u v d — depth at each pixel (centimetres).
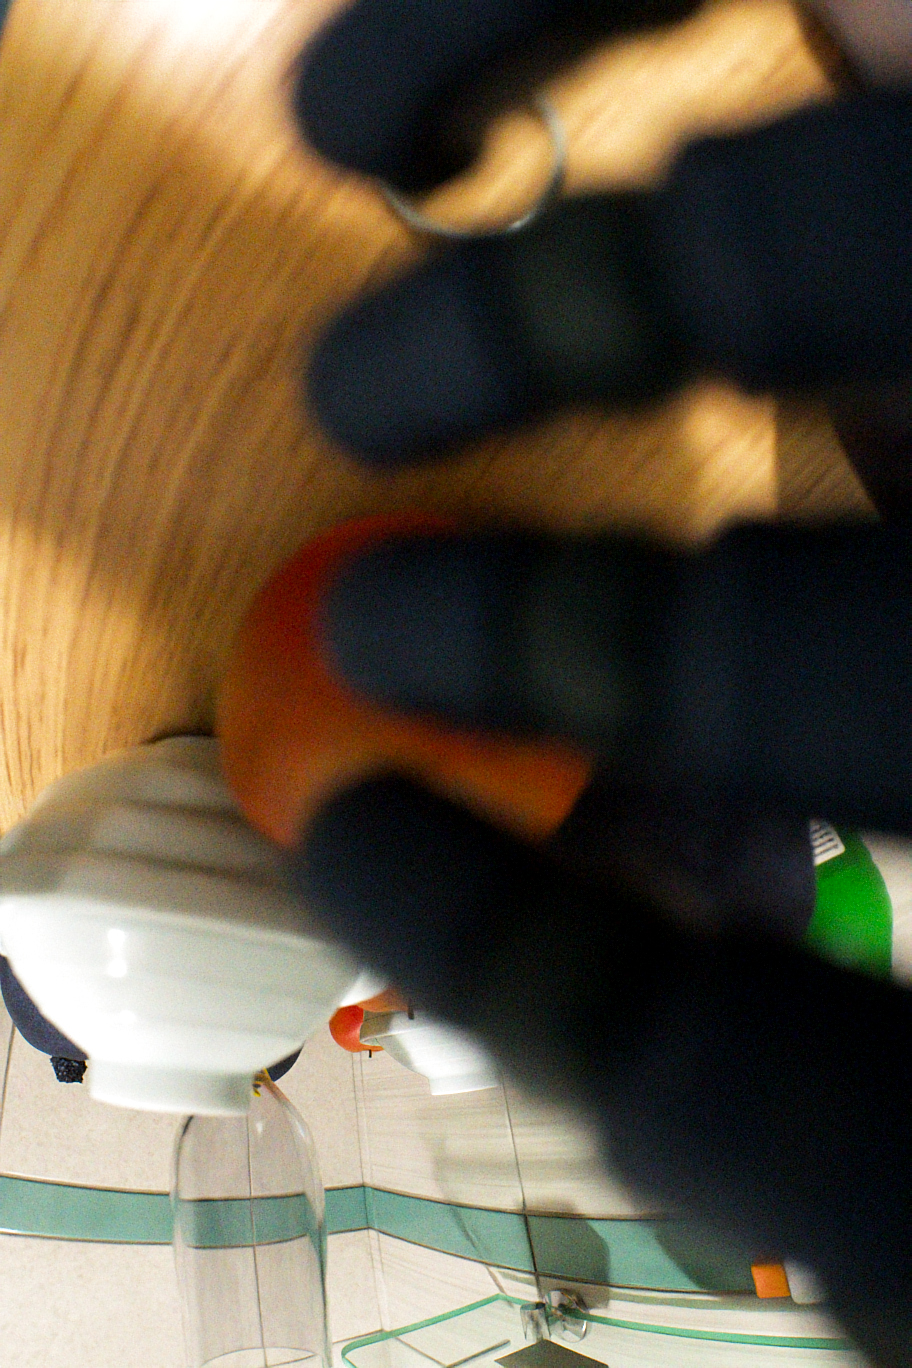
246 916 8.3
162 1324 17.5
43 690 12.0
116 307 6.3
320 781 6.1
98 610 10.6
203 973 8.2
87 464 8.1
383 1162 37.9
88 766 10.2
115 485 8.6
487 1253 24.2
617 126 5.3
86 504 8.7
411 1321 24.1
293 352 7.6
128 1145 29.0
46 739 13.4
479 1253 24.7
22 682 11.6
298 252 6.4
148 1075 7.6
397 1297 26.8
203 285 6.4
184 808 9.6
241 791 7.0
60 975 7.3
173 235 5.7
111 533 9.3
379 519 7.3
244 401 8.1
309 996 9.9
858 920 13.5
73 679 11.9
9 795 15.2
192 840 8.9
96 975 7.3
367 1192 37.3
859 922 13.5
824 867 15.2
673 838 9.9
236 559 10.4
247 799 6.9
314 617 6.0
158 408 7.8
